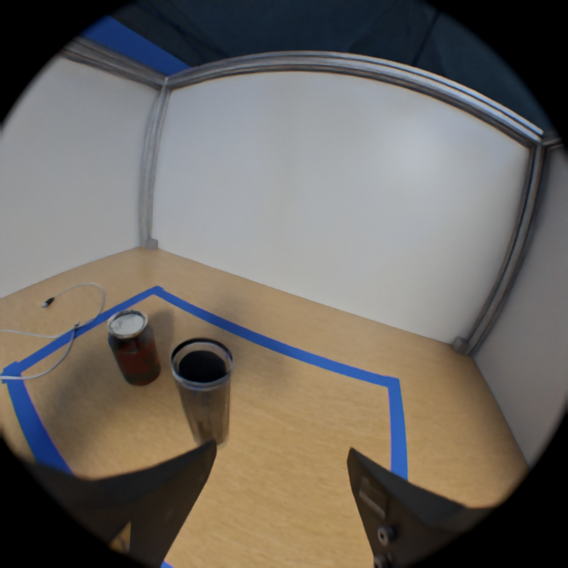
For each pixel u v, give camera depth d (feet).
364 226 1.476
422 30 2.025
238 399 0.822
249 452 0.596
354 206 1.450
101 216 1.587
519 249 0.877
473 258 1.194
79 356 0.701
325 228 1.589
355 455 0.206
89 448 0.366
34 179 0.738
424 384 1.018
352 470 0.197
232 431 0.668
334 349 1.273
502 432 0.539
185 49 2.247
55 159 0.849
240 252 1.927
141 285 1.485
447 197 1.144
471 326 1.352
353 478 0.184
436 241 1.294
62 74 0.490
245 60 1.120
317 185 1.489
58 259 1.211
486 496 0.267
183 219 2.031
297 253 1.742
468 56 1.722
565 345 0.377
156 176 1.970
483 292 1.225
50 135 0.700
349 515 0.365
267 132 1.446
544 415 0.353
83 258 1.509
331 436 0.704
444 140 0.983
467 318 1.352
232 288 1.774
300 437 0.690
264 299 1.710
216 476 0.475
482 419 0.676
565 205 0.430
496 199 0.945
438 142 1.012
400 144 1.144
